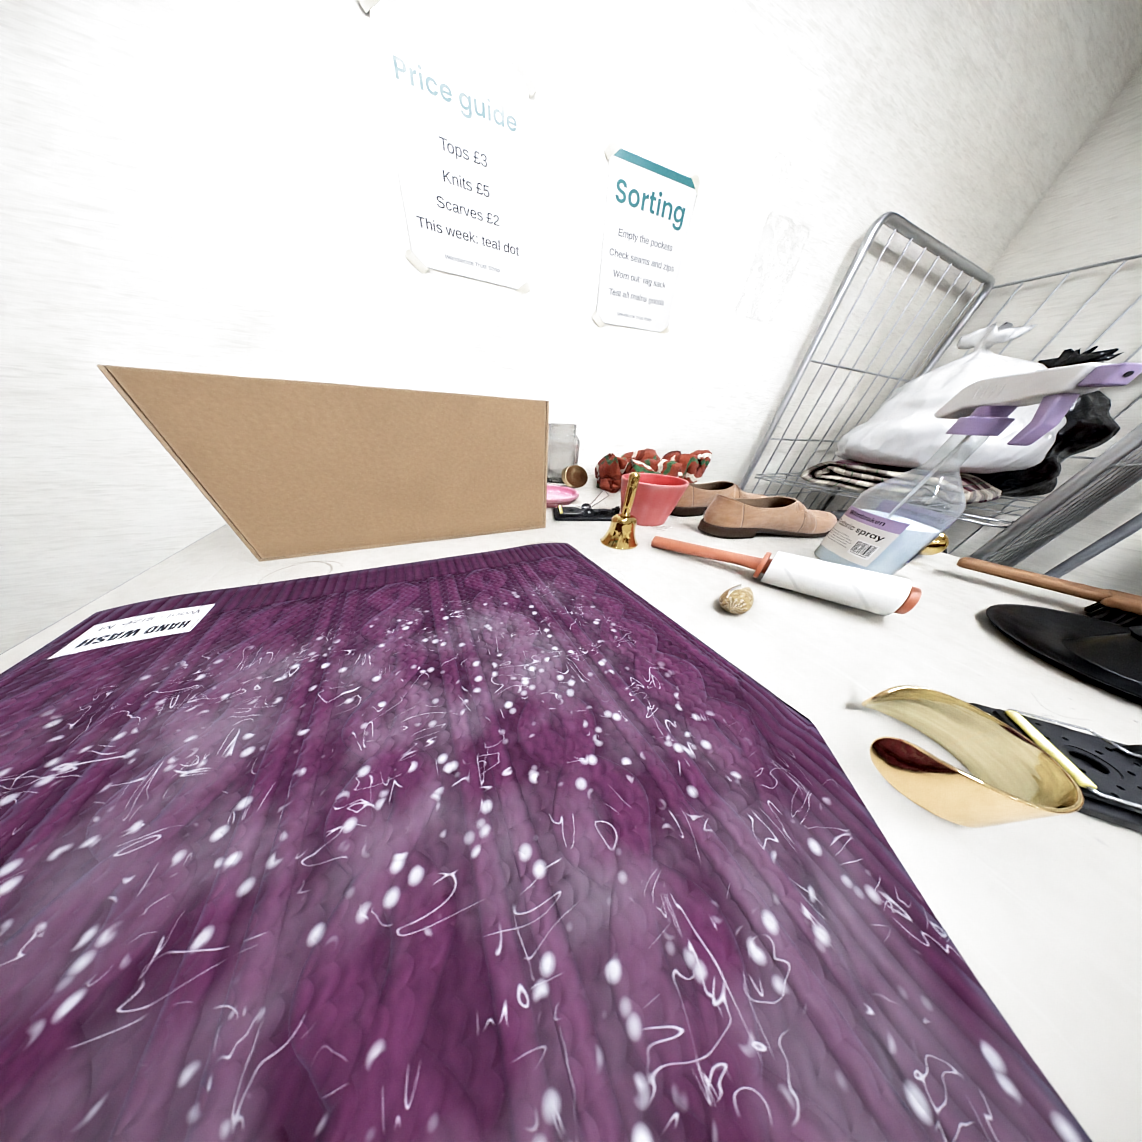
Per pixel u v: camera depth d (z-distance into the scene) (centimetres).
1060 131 79.1
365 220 45.8
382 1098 6.6
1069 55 68.3
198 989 7.7
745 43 49.0
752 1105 6.7
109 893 9.1
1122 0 65.4
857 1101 6.8
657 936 8.9
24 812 10.8
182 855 10.0
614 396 78.9
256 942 8.4
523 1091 6.8
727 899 9.6
